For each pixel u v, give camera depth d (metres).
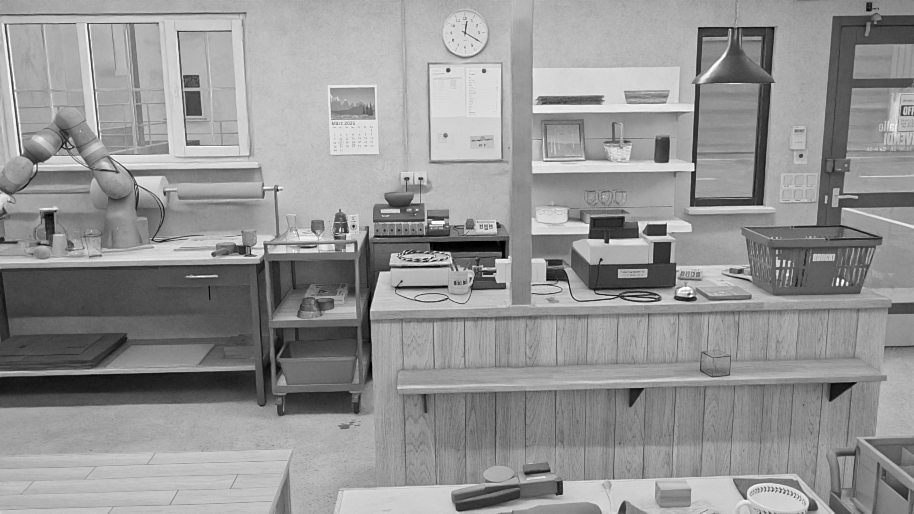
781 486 1.714
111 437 4.124
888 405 4.438
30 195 4.932
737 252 5.221
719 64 3.149
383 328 3.034
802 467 3.233
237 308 5.135
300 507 3.403
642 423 3.162
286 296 4.823
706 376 2.960
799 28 4.957
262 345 4.891
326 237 4.789
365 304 4.602
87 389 4.807
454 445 3.142
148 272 5.062
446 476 3.166
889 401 4.495
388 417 3.106
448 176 5.033
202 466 2.000
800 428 3.199
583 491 1.868
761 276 3.254
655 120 4.961
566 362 3.096
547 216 4.800
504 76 4.928
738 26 4.945
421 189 5.041
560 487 1.820
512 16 2.830
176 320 5.131
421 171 5.019
